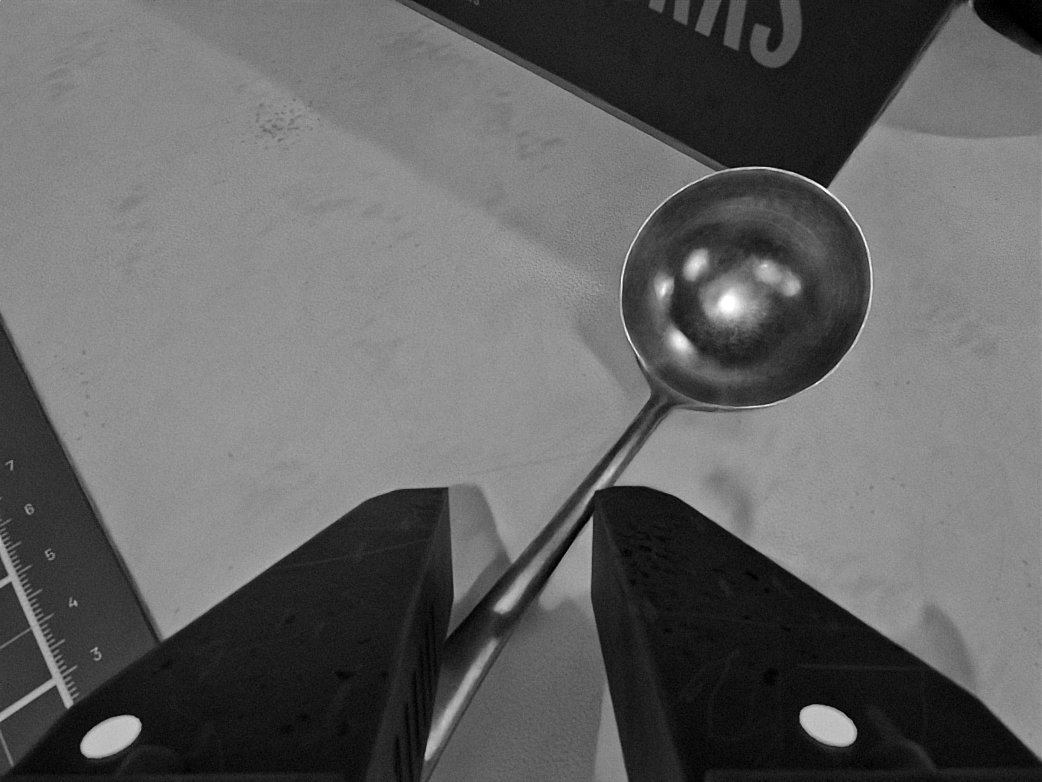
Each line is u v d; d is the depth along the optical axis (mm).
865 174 197
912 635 132
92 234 166
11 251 162
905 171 199
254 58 203
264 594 81
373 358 154
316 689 63
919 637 132
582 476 144
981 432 156
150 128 186
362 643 70
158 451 140
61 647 117
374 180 181
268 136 187
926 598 136
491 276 168
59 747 56
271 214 173
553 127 197
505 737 118
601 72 191
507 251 172
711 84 171
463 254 171
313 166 182
